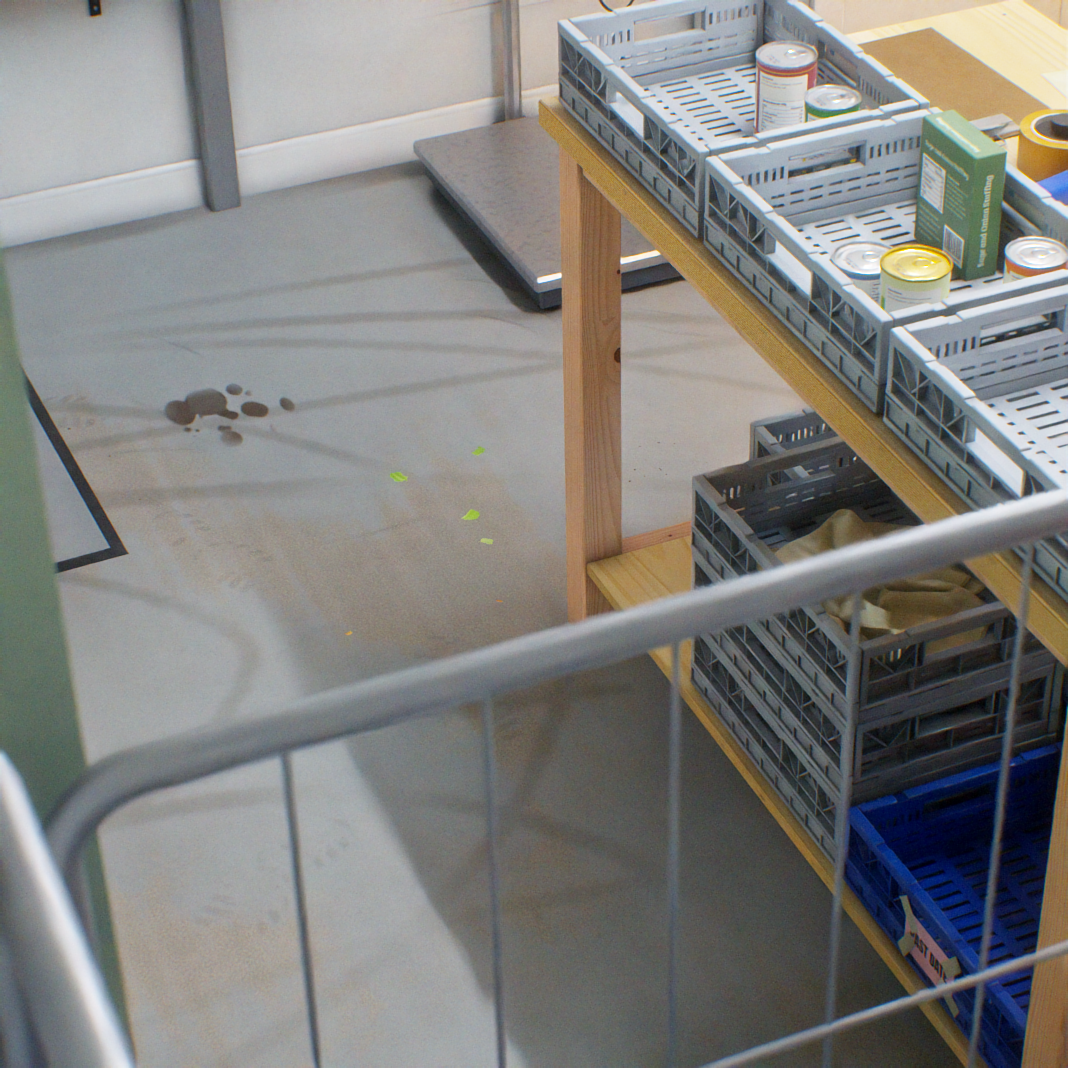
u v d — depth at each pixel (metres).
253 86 4.786
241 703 3.630
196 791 3.476
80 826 1.006
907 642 2.911
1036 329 2.664
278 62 4.780
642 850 3.357
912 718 2.988
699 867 3.328
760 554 3.047
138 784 1.006
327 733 1.031
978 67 3.300
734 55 3.293
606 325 3.403
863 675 2.910
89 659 3.722
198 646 3.741
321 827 3.410
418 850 3.368
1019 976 2.918
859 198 2.962
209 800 3.461
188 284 4.617
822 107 2.977
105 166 4.754
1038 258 2.673
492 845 1.117
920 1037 3.074
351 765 3.513
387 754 3.530
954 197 2.805
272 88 4.804
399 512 4.009
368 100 4.900
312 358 4.396
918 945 2.902
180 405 4.282
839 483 3.276
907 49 3.350
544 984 3.162
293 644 3.739
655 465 4.099
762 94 3.082
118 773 1.004
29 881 0.878
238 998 3.156
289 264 4.668
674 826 1.157
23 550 1.032
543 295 4.460
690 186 2.949
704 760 3.502
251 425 4.226
